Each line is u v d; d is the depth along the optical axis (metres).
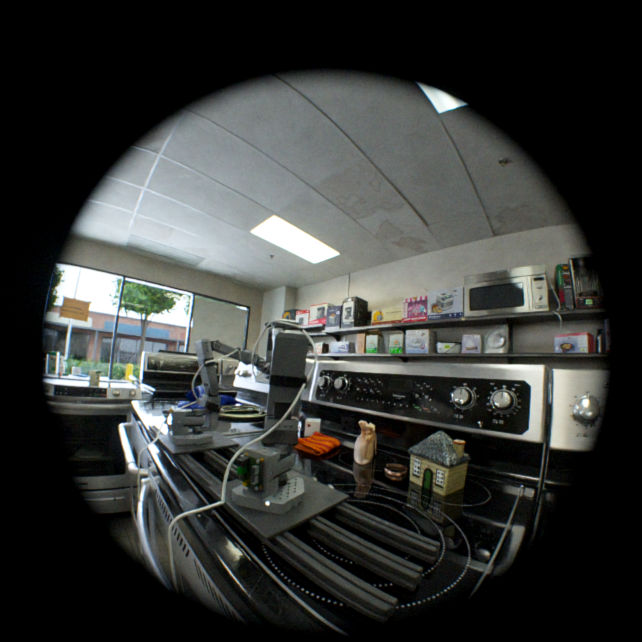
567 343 1.896
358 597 0.191
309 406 1.076
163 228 2.983
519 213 2.202
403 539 0.283
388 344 3.535
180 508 0.345
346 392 0.872
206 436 0.586
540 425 0.477
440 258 3.132
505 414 0.531
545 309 1.975
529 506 0.377
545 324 2.279
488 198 2.084
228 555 0.253
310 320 4.118
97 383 1.531
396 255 3.428
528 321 2.318
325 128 1.579
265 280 4.800
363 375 0.842
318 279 4.561
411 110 1.359
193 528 0.302
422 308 2.801
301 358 0.380
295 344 0.371
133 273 3.699
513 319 2.305
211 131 1.590
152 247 3.531
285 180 2.139
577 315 1.906
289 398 0.397
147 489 0.528
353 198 2.339
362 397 0.819
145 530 0.376
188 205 2.516
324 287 4.584
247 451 0.330
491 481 0.507
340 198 2.353
